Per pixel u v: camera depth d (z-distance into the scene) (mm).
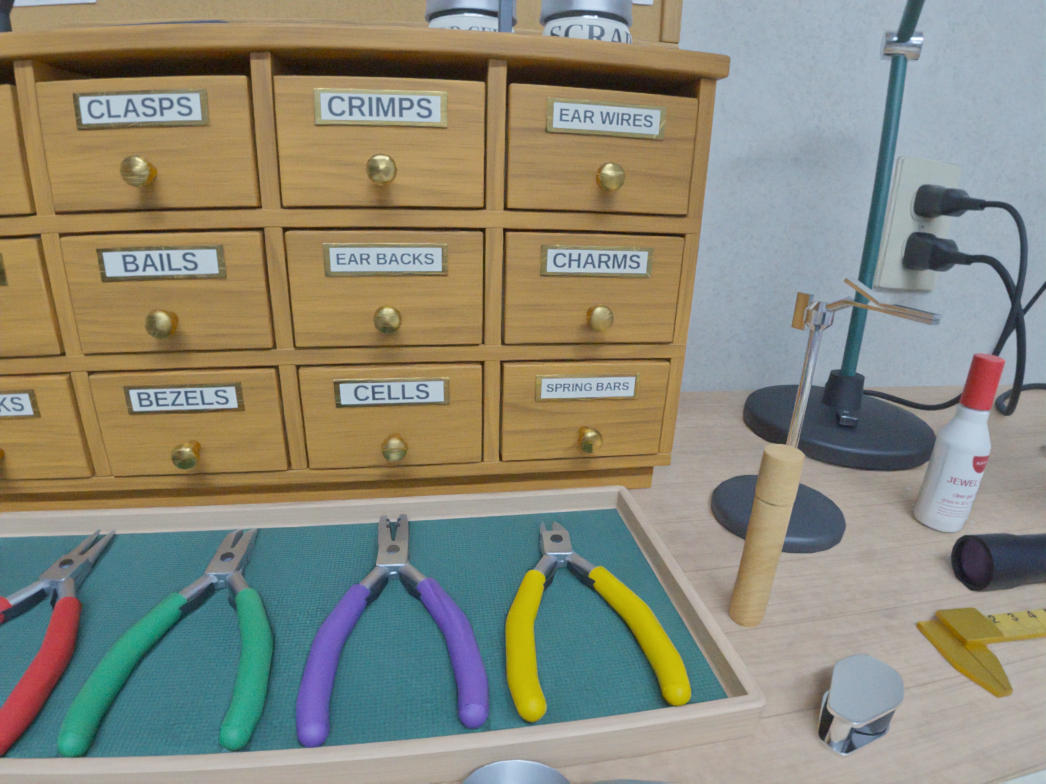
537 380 280
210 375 254
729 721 168
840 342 505
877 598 238
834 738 168
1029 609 228
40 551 239
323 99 220
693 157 256
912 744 169
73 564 221
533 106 235
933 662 202
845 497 322
